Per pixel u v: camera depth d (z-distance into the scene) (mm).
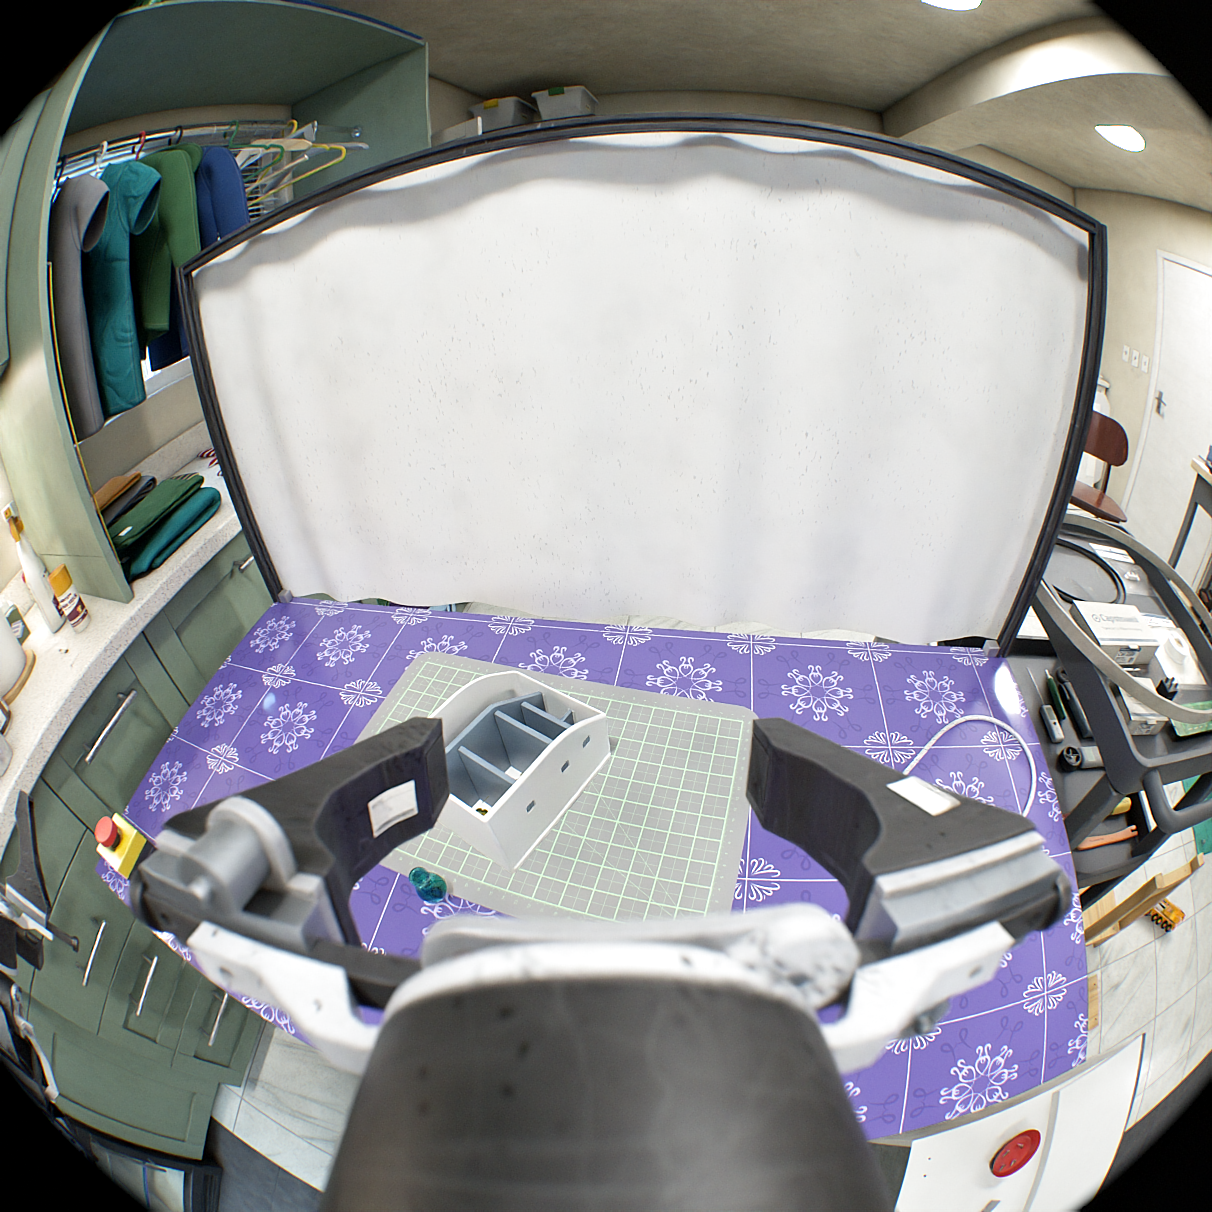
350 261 466
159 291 571
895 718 558
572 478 605
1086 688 468
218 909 51
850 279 412
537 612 744
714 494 590
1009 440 462
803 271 424
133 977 386
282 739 573
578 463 593
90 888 375
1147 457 1871
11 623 460
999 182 267
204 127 481
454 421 599
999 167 1884
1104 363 2156
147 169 316
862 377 476
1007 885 61
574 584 700
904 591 615
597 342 508
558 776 465
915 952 58
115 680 520
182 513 683
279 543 756
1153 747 376
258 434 642
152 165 367
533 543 672
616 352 515
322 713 610
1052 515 473
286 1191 293
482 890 429
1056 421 436
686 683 631
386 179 389
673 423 558
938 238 359
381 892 423
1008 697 554
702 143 353
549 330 500
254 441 647
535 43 1361
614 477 608
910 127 1662
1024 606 558
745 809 487
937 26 585
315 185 1155
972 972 54
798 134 306
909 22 653
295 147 698
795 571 635
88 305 461
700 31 1244
